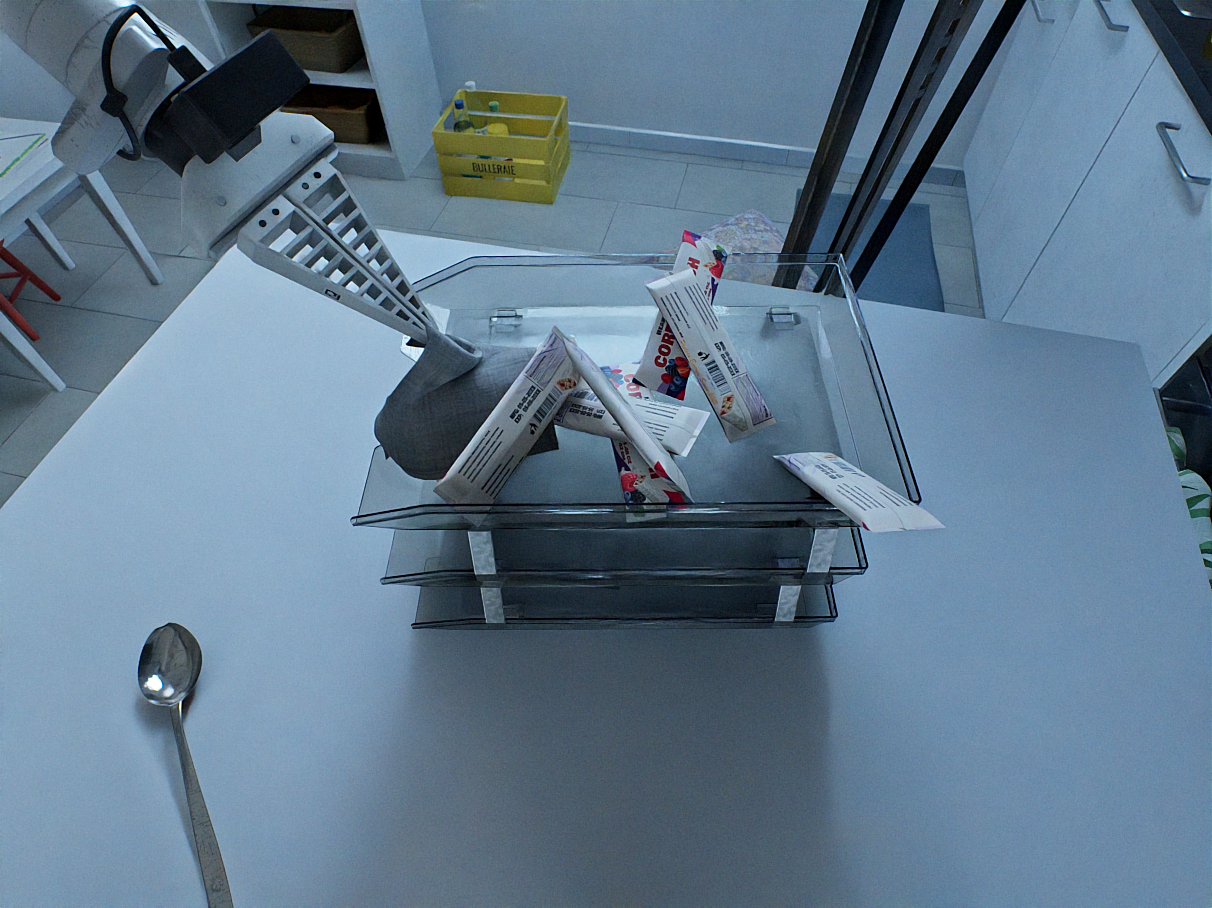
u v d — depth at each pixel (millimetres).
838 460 473
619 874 518
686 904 505
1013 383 809
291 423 788
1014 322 1665
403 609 650
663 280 546
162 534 702
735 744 573
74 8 371
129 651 627
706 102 2403
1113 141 1324
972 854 520
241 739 580
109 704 598
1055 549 676
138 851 529
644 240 2255
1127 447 750
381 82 2206
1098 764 556
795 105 2338
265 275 949
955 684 599
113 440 778
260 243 425
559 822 540
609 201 2390
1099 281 1293
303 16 2348
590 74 2418
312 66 2244
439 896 510
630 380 543
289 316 898
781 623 585
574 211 2358
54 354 1987
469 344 523
